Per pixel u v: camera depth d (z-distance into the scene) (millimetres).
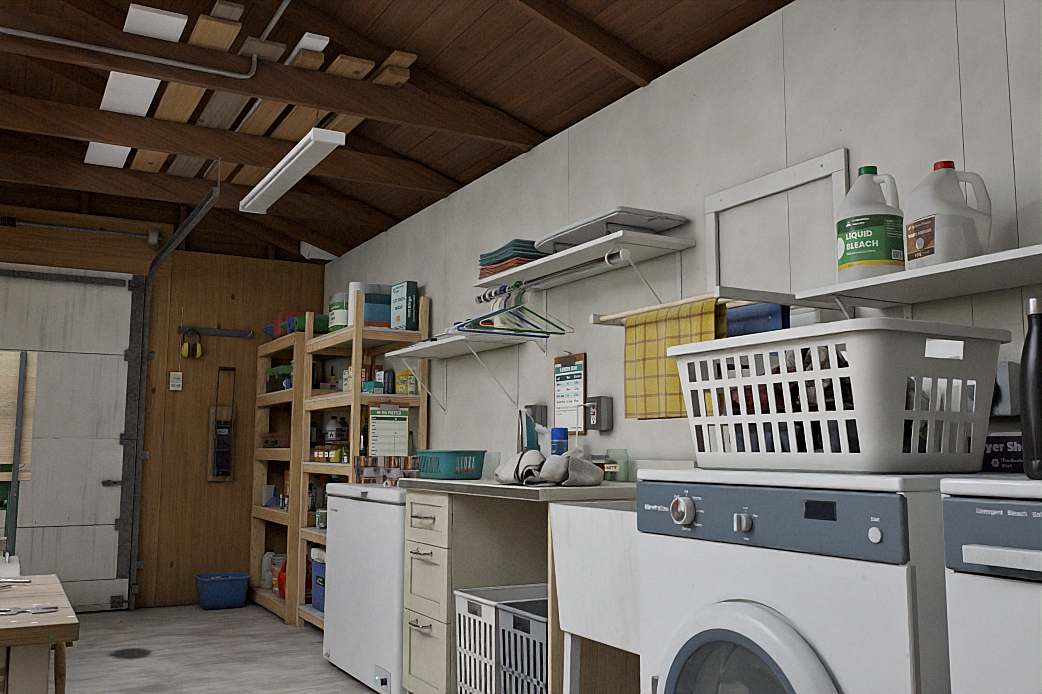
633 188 3455
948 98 2304
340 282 6438
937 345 1856
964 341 1660
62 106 4021
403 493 3737
